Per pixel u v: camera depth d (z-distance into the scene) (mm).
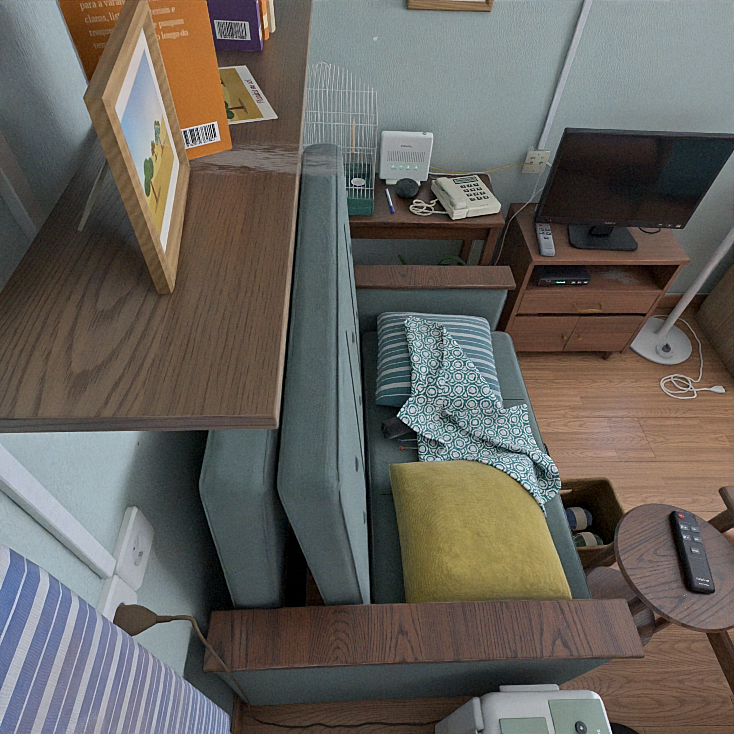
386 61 1548
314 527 673
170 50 439
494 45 1529
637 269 1903
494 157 1796
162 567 756
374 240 2044
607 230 1755
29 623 284
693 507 1750
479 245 2086
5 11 415
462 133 1725
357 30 1483
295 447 636
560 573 1072
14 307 369
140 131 360
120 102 323
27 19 443
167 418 317
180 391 328
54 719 312
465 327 1490
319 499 613
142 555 652
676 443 1913
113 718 395
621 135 1485
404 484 1184
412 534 1104
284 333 372
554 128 1728
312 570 818
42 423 315
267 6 720
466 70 1577
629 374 2122
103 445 567
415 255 2111
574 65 1582
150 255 358
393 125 1694
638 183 1597
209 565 1028
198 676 956
